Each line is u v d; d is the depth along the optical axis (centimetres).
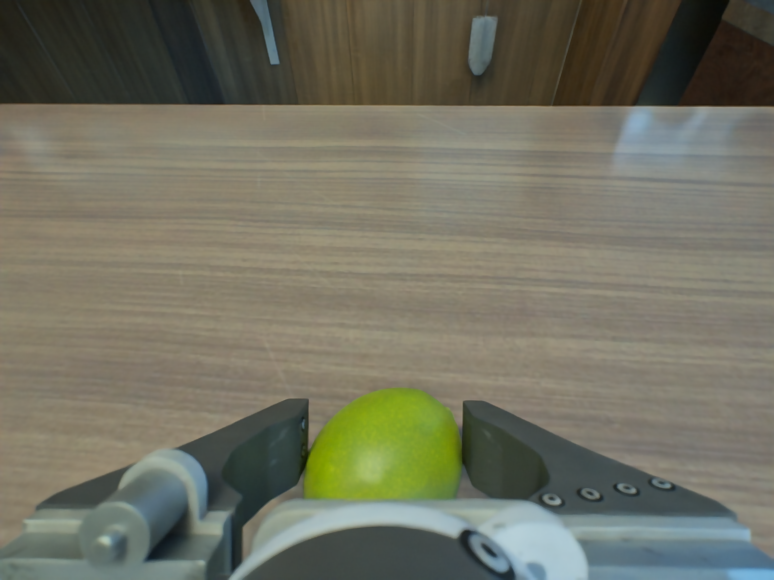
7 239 31.8
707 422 19.9
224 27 96.2
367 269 28.1
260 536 6.1
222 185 36.1
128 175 37.9
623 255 28.2
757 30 58.8
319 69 102.6
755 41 59.2
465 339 23.8
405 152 39.1
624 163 36.4
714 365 22.0
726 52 64.5
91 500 8.3
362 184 35.5
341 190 35.0
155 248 30.4
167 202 34.6
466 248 29.3
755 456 18.7
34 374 23.1
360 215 32.4
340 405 21.1
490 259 28.4
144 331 25.0
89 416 21.2
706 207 31.6
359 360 23.0
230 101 109.6
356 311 25.5
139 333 24.9
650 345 23.0
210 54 100.8
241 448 11.4
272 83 105.6
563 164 36.6
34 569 6.9
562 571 5.7
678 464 18.6
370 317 25.1
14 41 100.1
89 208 34.4
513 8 91.3
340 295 26.5
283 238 30.7
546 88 104.2
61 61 103.3
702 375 21.6
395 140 40.8
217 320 25.4
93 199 35.3
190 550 7.2
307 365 22.9
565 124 42.0
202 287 27.4
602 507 8.3
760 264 27.2
